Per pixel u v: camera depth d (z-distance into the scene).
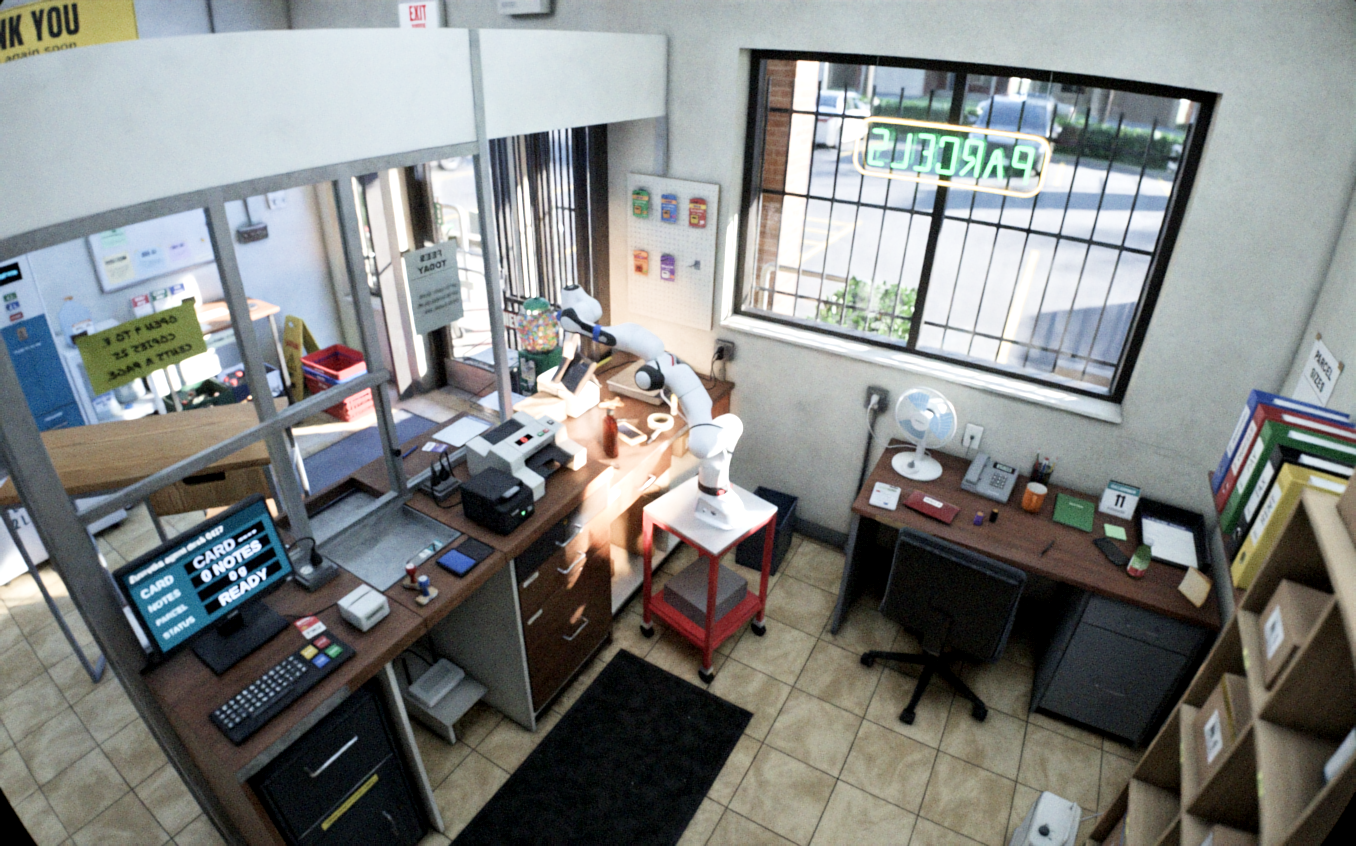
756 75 2.893
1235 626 1.273
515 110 2.239
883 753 2.468
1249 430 1.673
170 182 1.377
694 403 2.431
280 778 1.536
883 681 2.770
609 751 2.452
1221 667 1.319
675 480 3.309
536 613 2.302
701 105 2.942
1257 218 2.061
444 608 1.851
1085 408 2.620
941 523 2.553
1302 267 2.036
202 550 1.547
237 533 1.622
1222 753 1.155
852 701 2.680
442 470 2.270
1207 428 2.401
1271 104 1.907
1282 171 1.965
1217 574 2.343
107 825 1.980
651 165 3.190
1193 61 1.984
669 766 2.406
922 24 2.373
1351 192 1.864
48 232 1.180
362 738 1.764
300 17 4.020
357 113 1.739
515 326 3.685
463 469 2.420
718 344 3.354
